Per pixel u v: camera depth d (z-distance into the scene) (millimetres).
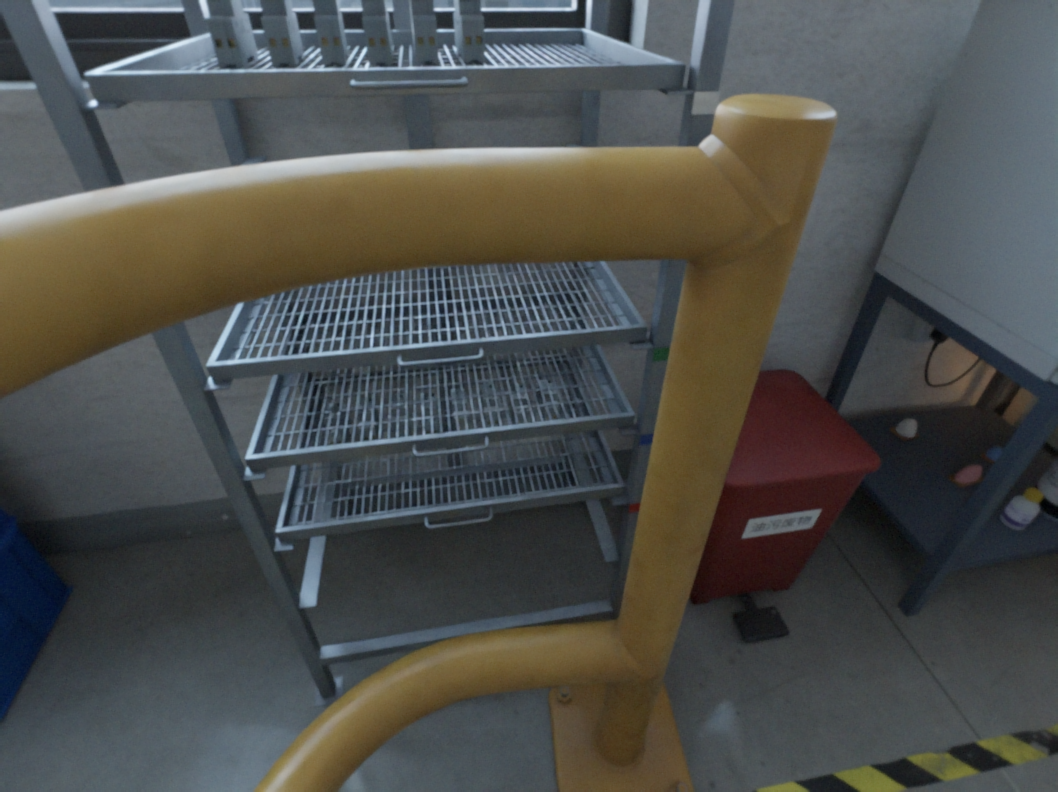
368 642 1034
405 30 828
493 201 367
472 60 681
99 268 281
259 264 334
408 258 379
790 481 978
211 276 320
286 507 870
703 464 531
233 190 323
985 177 961
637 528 649
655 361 741
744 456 1006
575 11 996
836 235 1219
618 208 375
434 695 731
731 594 1236
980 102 957
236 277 330
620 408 864
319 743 667
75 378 1100
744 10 930
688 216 382
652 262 1177
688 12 917
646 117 1002
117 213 291
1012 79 901
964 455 1396
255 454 749
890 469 1354
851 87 1037
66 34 891
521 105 954
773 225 388
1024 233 907
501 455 1427
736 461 997
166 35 913
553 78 540
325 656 1013
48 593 1207
